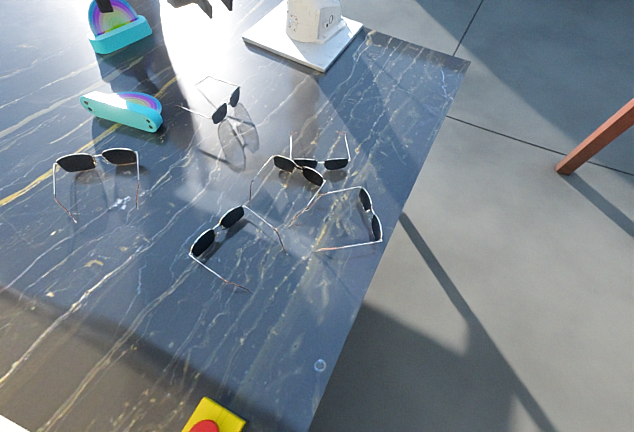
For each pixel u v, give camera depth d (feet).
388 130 2.758
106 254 1.948
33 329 1.712
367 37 3.524
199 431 1.312
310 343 1.759
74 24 3.124
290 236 2.112
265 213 2.194
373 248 2.114
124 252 1.962
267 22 3.425
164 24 3.294
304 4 3.052
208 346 1.713
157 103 2.605
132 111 2.394
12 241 1.954
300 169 2.427
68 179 2.213
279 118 2.729
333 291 1.929
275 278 1.944
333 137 2.659
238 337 1.747
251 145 2.531
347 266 2.027
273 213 2.200
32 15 3.115
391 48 3.445
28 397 1.565
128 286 1.854
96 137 2.432
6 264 1.881
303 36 3.257
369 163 2.531
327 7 3.179
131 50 3.022
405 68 3.271
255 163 2.433
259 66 3.092
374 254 2.090
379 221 2.062
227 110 2.724
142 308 1.794
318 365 1.704
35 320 1.735
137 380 1.614
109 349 1.679
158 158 2.378
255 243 2.063
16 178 2.184
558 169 6.244
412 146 2.674
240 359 1.691
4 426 1.457
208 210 2.170
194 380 1.627
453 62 3.382
